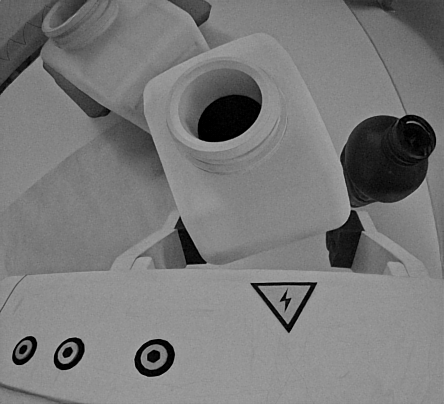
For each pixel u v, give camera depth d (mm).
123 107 85
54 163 241
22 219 272
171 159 72
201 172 71
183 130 55
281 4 142
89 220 250
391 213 189
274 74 58
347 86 163
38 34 181
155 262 91
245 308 55
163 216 232
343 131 178
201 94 58
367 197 144
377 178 123
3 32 161
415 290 54
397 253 74
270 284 58
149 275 65
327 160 63
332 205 70
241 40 59
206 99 61
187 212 76
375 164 119
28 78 212
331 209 71
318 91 171
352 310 52
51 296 65
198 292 59
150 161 219
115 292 62
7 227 282
